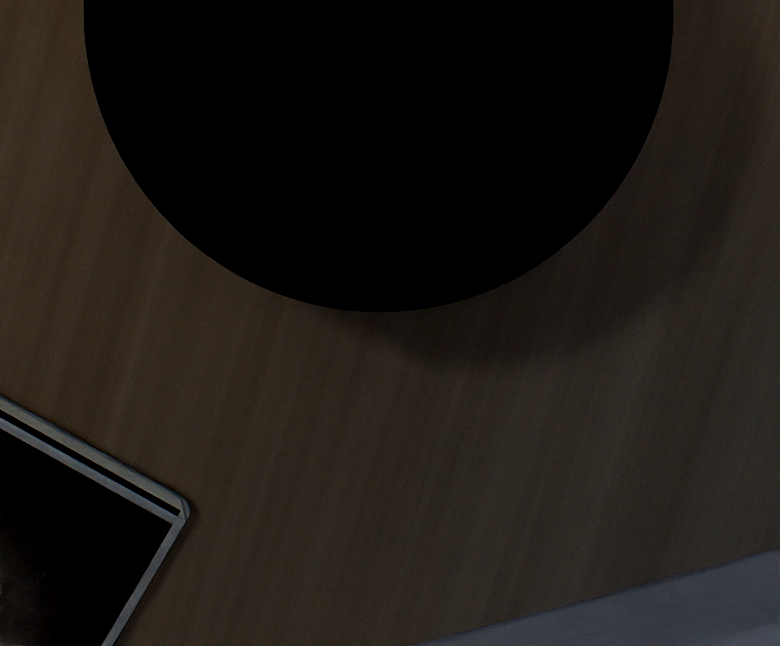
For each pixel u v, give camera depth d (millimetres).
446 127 209
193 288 231
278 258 209
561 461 237
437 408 235
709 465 239
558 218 212
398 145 209
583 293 236
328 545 236
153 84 208
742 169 236
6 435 229
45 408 231
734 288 237
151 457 233
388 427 235
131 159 207
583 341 236
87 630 232
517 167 211
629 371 237
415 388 235
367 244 210
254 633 236
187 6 205
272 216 209
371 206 210
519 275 213
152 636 235
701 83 234
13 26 226
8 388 230
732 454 239
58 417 231
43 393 231
